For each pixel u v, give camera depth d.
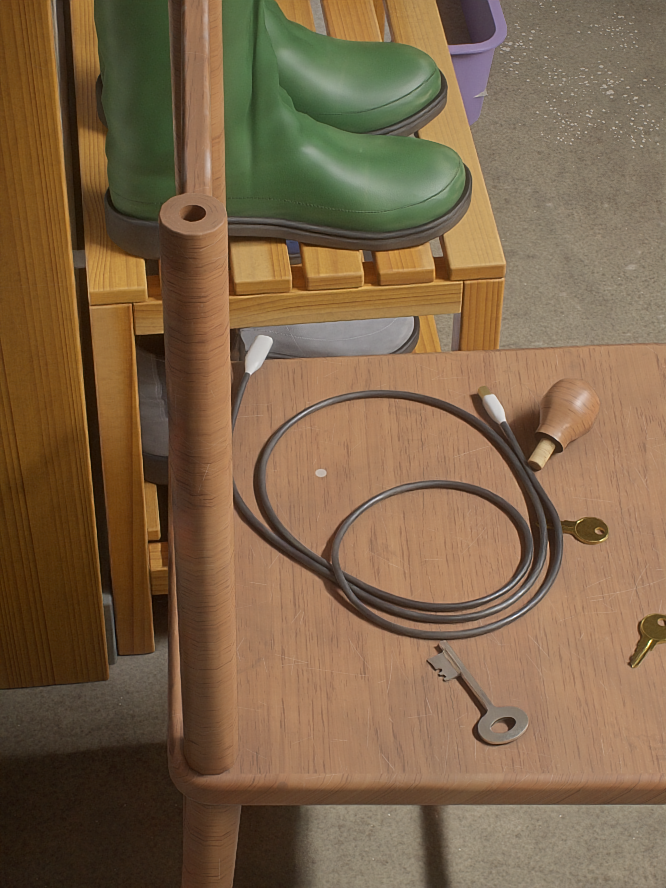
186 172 1.209
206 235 1.104
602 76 2.713
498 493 1.586
